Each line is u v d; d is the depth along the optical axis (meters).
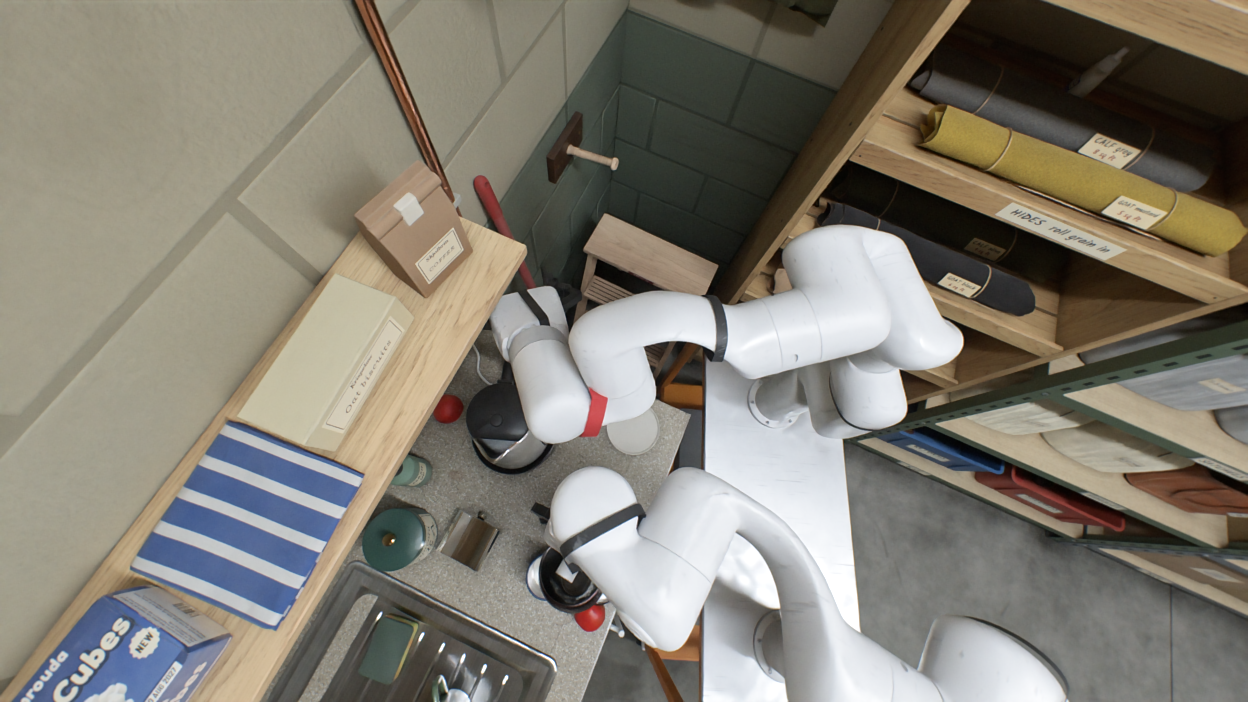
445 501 0.973
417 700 0.857
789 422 1.085
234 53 0.380
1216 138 0.904
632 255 1.531
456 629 0.894
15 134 0.284
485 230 0.613
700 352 1.988
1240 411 1.049
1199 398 1.031
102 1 0.296
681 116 1.428
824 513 1.025
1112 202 0.765
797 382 0.894
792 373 0.899
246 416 0.451
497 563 0.941
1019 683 0.341
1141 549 1.650
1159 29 0.533
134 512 0.467
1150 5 0.519
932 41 0.635
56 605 0.431
